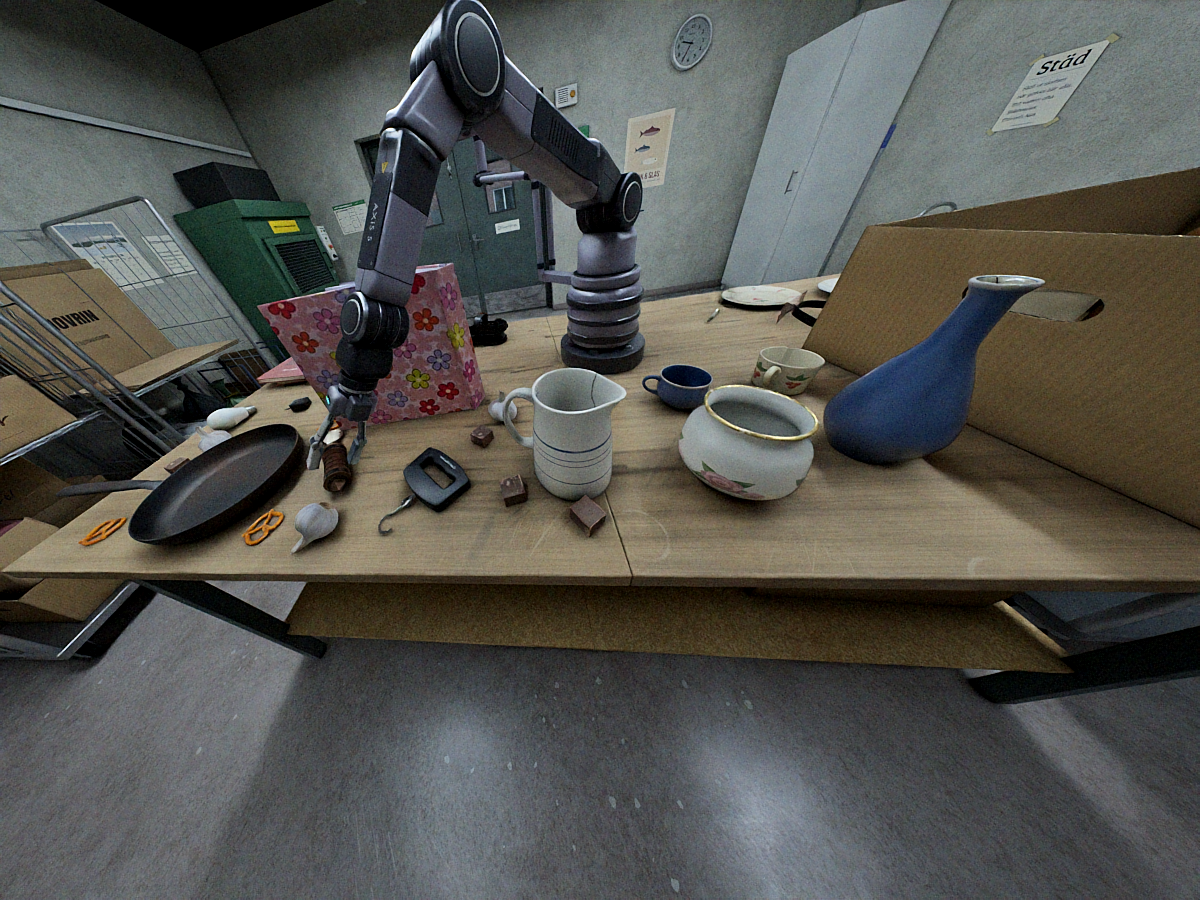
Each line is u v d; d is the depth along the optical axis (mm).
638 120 2472
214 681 949
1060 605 664
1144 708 610
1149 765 558
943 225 424
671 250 3059
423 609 818
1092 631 602
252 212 2124
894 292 410
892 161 1955
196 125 2341
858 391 325
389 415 593
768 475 279
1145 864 489
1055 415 298
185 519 466
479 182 813
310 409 724
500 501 390
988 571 243
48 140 1569
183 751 821
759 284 2613
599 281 528
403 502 413
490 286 3622
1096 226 419
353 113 2582
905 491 308
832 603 673
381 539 374
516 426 519
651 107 2420
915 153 1841
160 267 1997
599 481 345
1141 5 1158
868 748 629
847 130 1970
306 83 2487
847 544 277
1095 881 485
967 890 497
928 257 372
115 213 1801
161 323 1966
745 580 274
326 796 707
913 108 1827
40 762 857
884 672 713
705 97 2362
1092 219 414
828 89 1892
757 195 2525
